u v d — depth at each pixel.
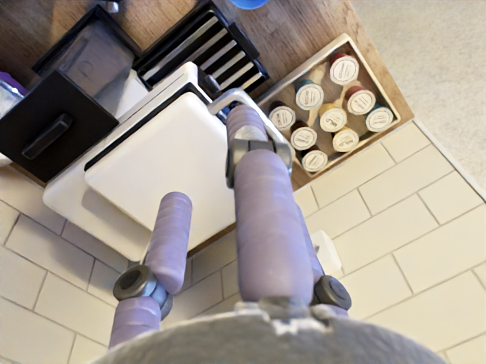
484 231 0.509
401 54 0.869
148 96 0.413
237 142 0.104
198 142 0.364
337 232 0.657
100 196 0.432
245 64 0.598
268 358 0.051
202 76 0.399
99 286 0.702
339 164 0.752
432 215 0.569
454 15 0.839
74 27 0.530
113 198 0.393
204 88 0.380
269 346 0.052
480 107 0.647
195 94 0.358
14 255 0.599
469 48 0.749
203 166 0.381
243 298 0.071
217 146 0.369
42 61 0.552
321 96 0.621
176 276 0.131
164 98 0.375
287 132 0.693
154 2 0.553
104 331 0.656
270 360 0.051
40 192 0.711
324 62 0.624
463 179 0.574
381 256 0.579
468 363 0.431
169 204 0.161
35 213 0.676
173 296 0.820
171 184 0.390
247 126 0.131
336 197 0.708
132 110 0.417
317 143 0.713
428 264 0.528
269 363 0.050
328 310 0.066
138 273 0.128
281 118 0.637
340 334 0.056
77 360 0.587
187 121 0.350
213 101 0.354
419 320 0.490
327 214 0.696
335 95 0.660
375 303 0.539
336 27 0.599
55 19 0.553
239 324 0.056
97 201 0.435
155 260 0.133
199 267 0.827
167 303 0.131
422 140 0.667
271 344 0.053
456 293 0.483
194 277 0.816
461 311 0.467
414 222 0.580
